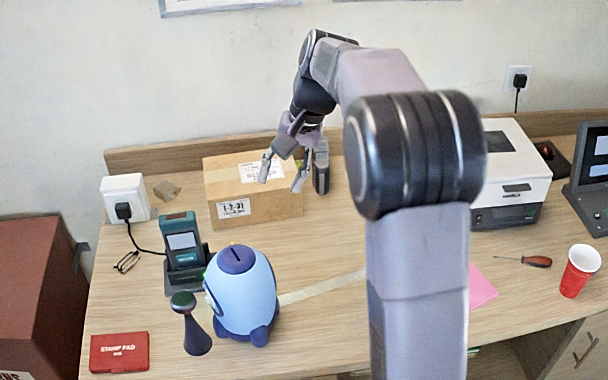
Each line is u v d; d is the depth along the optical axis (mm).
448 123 289
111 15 1045
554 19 1234
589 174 1187
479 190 301
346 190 1270
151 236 1142
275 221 1184
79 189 1341
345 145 327
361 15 1160
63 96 1149
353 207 1221
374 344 352
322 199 1244
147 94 1196
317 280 1047
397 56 375
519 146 1140
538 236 1137
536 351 1225
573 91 1409
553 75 1359
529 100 1406
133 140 1274
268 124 1318
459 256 311
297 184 698
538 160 1098
